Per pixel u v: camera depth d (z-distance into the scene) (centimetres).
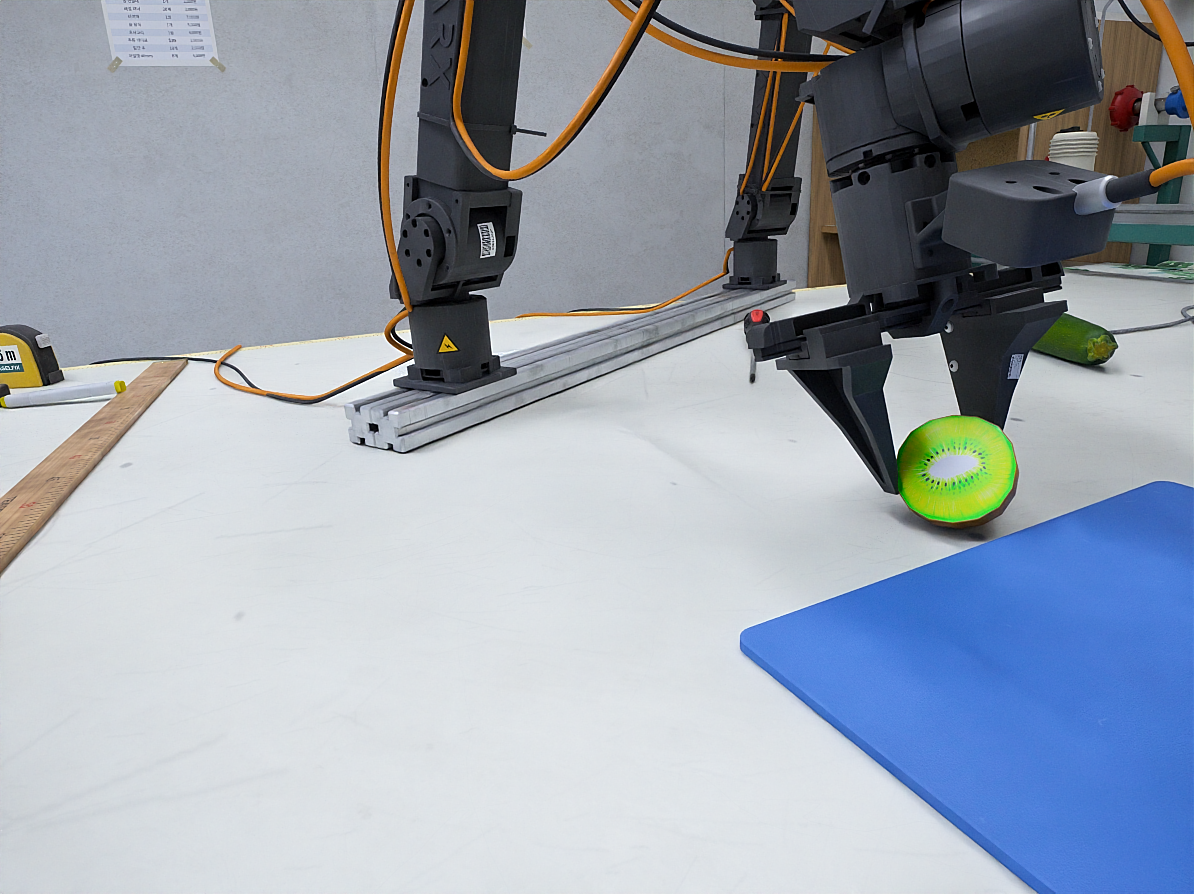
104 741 24.7
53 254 160.7
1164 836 18.3
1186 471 41.7
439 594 33.1
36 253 159.6
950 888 17.9
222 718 25.6
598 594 32.4
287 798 21.9
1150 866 17.5
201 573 36.2
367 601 32.8
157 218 165.4
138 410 66.3
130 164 160.7
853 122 32.9
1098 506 36.9
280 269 176.9
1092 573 30.8
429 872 19.2
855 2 30.7
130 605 33.5
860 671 25.5
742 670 26.7
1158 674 24.3
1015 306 35.9
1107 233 26.8
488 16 45.8
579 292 203.3
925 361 70.4
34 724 25.7
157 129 160.4
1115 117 148.1
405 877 19.1
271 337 180.7
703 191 206.6
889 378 65.1
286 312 180.2
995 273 33.5
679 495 42.5
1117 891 17.0
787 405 58.7
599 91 34.9
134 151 160.2
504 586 33.5
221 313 175.4
